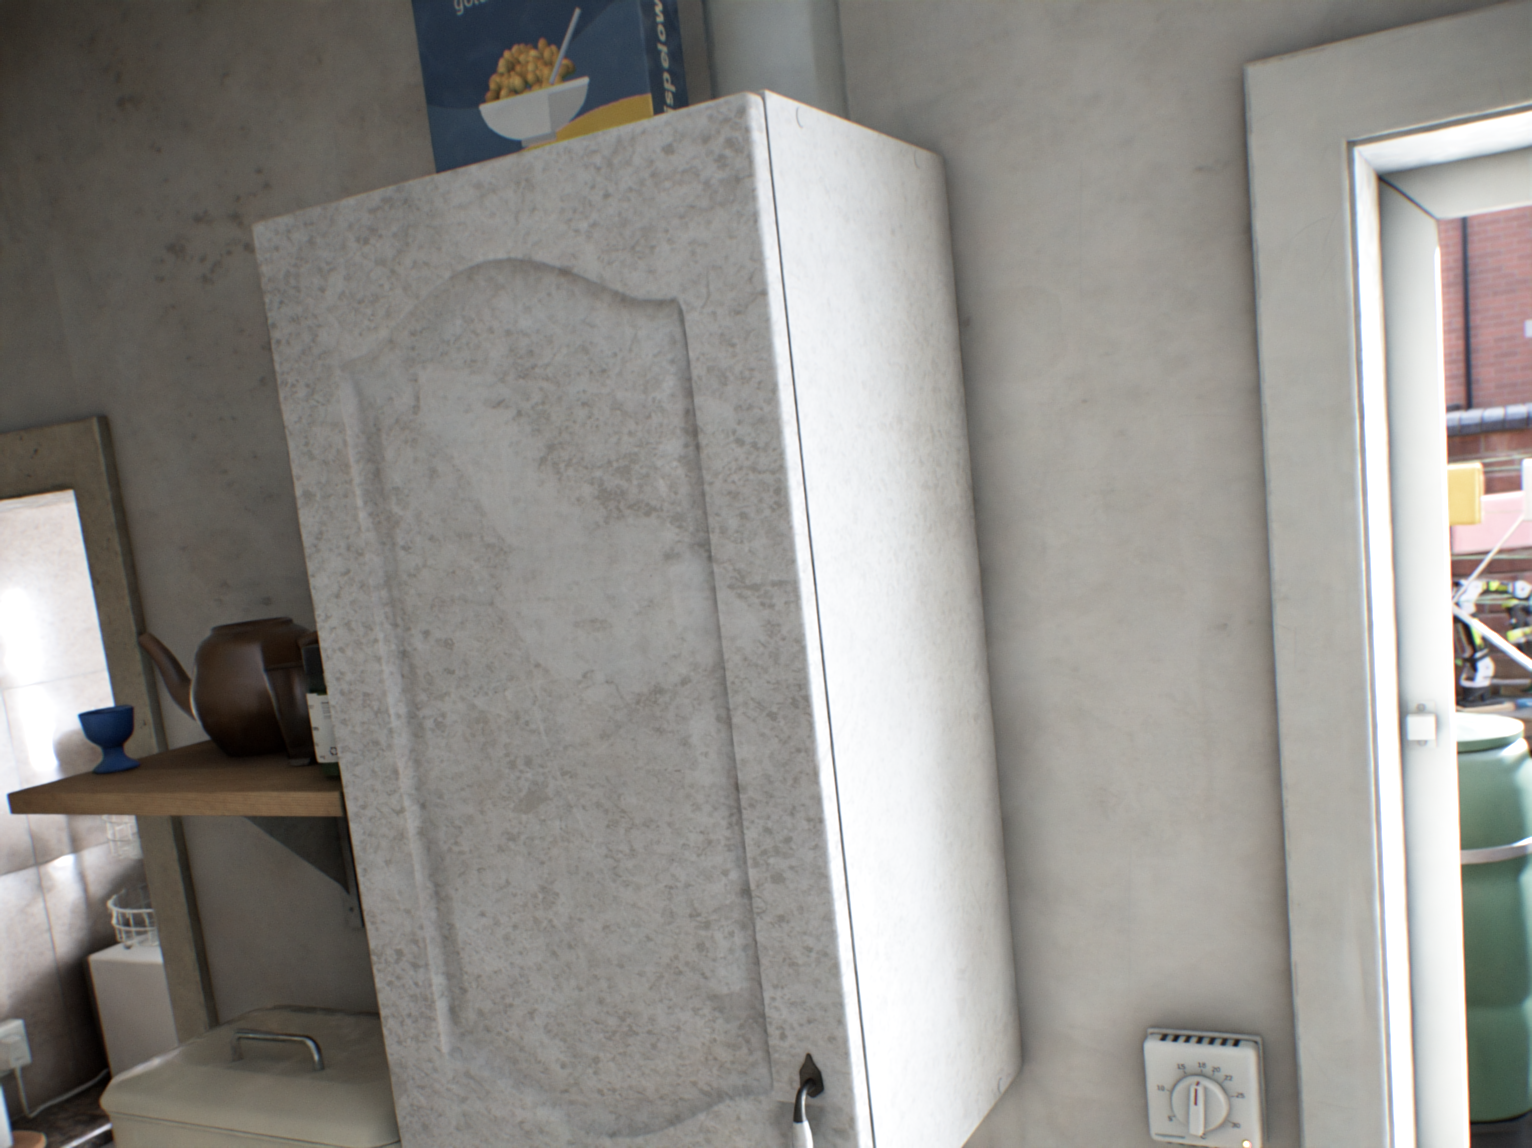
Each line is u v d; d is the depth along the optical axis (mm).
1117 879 1167
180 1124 1302
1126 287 1072
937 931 1073
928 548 1071
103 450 1595
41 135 1560
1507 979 3372
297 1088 1273
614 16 1060
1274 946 1119
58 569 2873
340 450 1041
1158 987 1169
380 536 1047
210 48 1428
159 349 1543
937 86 1107
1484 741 3305
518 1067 1088
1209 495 1075
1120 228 1066
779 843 936
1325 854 1071
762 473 889
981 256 1117
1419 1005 1226
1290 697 1060
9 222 1610
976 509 1160
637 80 1063
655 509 930
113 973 2824
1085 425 1106
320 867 1529
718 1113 1003
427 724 1055
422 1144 1145
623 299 914
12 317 1639
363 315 1007
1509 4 915
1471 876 3336
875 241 997
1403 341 1132
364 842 1108
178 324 1523
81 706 2912
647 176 884
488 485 987
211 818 1652
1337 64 965
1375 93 959
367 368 1022
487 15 1101
